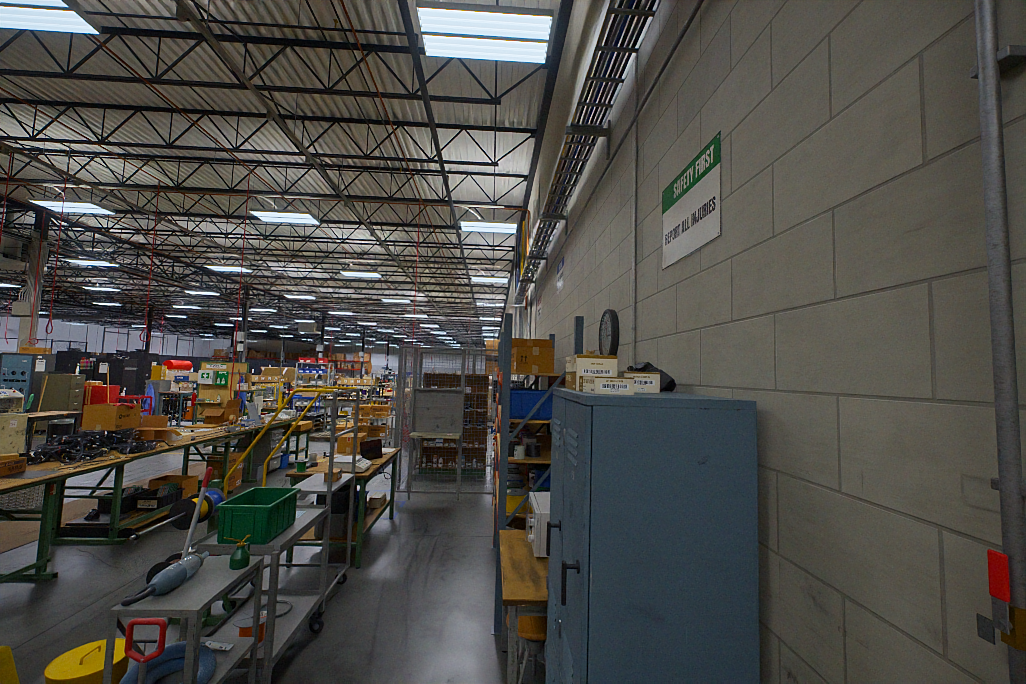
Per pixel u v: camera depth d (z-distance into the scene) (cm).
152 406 1254.7
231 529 245.4
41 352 1088.1
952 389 69.8
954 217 70.5
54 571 381.9
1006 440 58.5
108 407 470.3
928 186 74.9
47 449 409.8
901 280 79.2
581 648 107.8
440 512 574.2
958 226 69.8
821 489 96.3
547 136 677.9
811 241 102.1
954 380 69.6
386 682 259.6
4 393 744.0
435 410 639.8
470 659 282.7
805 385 102.4
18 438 757.7
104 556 414.1
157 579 184.3
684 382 166.4
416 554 440.9
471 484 722.2
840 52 95.5
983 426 65.3
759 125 124.3
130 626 164.5
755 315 122.9
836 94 96.2
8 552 416.2
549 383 477.8
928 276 74.3
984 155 62.3
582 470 113.2
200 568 211.9
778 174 115.1
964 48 69.9
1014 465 57.9
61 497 442.7
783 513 108.4
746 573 110.8
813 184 102.2
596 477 110.8
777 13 118.0
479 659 283.0
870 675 82.7
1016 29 63.0
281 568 401.0
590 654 107.5
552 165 601.2
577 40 435.1
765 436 116.5
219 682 193.3
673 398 113.3
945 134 72.4
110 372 1268.5
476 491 680.9
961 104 70.1
